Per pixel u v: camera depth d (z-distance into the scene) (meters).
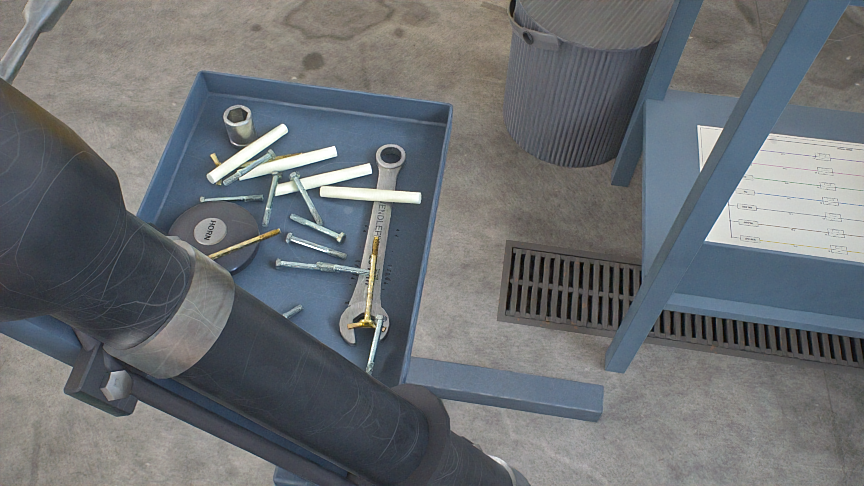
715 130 1.350
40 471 1.266
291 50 1.790
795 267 1.074
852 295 1.110
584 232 1.544
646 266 1.201
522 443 1.312
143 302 0.349
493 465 0.567
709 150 1.326
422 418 0.505
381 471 0.481
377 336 0.676
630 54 1.358
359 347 0.688
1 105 0.294
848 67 1.808
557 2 1.395
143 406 1.328
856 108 1.741
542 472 1.287
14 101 0.302
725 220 1.249
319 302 0.710
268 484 1.264
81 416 1.316
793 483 1.290
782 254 1.054
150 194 0.737
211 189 0.775
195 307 0.363
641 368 1.391
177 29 1.815
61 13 0.365
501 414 1.338
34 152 0.299
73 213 0.309
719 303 1.170
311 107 0.835
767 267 1.084
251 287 0.717
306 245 0.736
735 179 0.903
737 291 1.147
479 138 1.666
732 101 1.390
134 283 0.344
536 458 1.299
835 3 0.689
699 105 1.383
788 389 1.378
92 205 0.317
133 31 1.807
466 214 1.559
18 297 0.309
